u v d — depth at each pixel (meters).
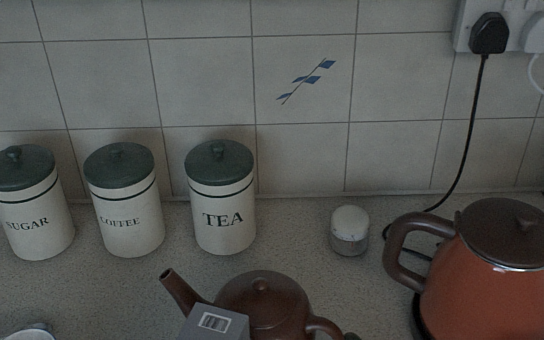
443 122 0.938
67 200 1.017
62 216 0.902
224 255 0.914
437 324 0.732
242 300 0.688
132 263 0.904
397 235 0.731
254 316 0.673
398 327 0.801
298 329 0.682
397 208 0.996
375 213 0.987
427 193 1.024
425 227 0.709
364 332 0.795
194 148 0.874
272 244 0.932
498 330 0.675
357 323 0.807
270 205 1.007
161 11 0.812
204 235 0.898
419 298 0.819
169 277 0.729
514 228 0.675
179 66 0.865
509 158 0.986
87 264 0.903
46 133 0.932
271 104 0.909
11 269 0.898
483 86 0.898
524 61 0.874
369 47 0.853
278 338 0.669
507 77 0.890
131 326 0.809
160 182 0.999
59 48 0.842
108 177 0.820
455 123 0.939
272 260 0.904
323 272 0.883
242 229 0.893
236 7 0.811
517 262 0.640
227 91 0.893
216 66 0.866
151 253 0.920
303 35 0.839
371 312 0.822
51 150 0.953
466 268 0.675
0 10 0.805
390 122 0.935
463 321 0.693
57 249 0.915
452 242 0.702
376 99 0.908
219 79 0.880
